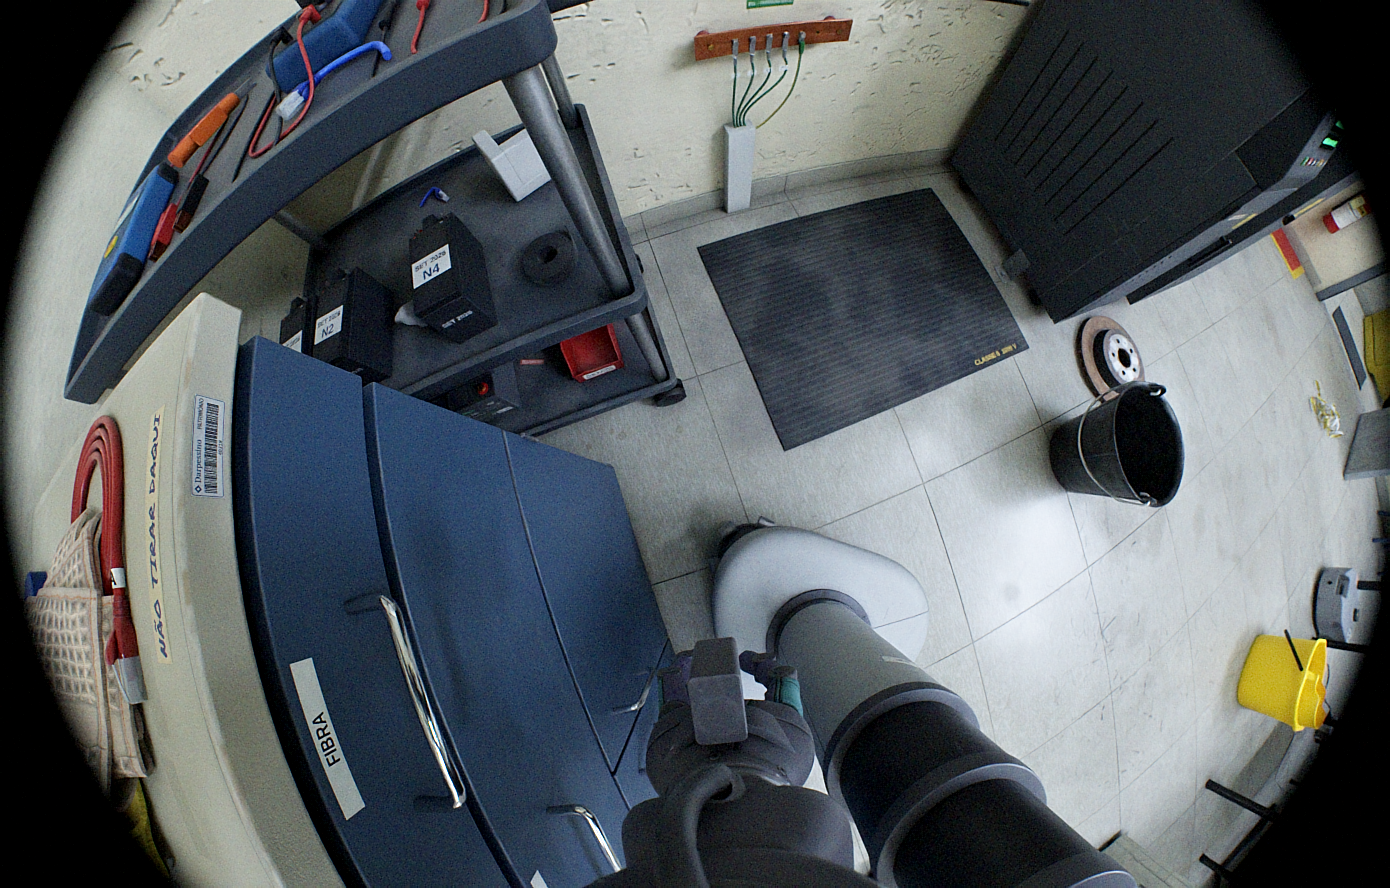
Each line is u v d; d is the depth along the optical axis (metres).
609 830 0.258
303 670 0.109
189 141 0.162
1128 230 0.564
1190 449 0.833
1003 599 0.807
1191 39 0.249
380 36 0.184
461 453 0.306
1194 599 0.727
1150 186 0.472
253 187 0.134
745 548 0.636
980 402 0.916
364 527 0.178
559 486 0.507
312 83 0.156
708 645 0.114
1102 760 0.656
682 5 0.494
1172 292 0.956
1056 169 0.679
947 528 0.856
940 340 0.952
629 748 0.379
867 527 0.871
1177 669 0.684
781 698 0.128
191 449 0.088
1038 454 0.877
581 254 0.487
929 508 0.870
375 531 0.185
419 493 0.237
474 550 0.278
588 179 0.517
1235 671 0.632
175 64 0.189
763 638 0.596
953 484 0.878
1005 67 0.705
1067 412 0.894
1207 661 0.667
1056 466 0.843
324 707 0.109
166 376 0.091
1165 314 0.939
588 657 0.393
